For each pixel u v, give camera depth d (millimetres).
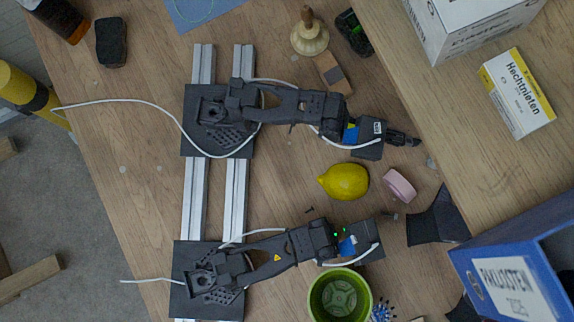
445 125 720
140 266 1269
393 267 1229
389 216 1238
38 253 2194
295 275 1242
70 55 1351
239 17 1333
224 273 964
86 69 1343
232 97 1000
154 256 1270
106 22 1316
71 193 2218
